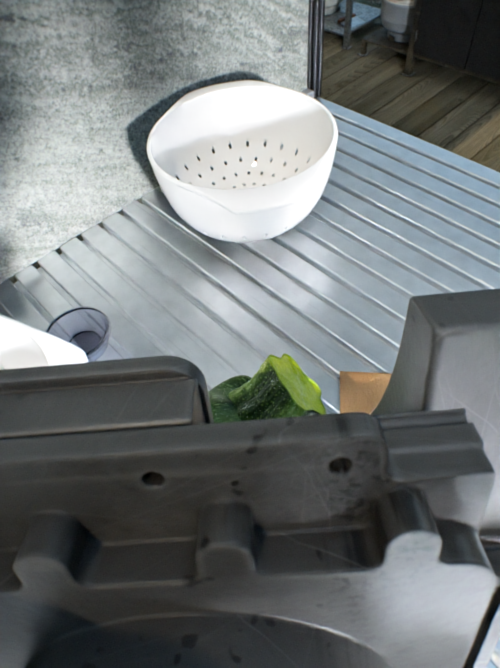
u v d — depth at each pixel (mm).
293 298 600
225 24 677
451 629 59
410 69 2532
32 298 654
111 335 590
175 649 53
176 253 676
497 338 63
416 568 51
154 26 606
